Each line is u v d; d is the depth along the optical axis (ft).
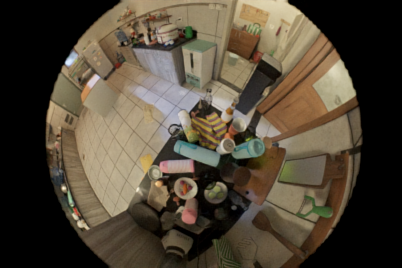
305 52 1.026
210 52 3.317
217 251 0.686
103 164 4.072
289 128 4.163
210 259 0.757
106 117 4.826
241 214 1.282
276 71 1.971
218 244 0.820
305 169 0.631
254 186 1.350
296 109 3.011
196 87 5.439
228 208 1.595
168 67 3.969
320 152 0.552
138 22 2.234
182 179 1.658
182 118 1.774
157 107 5.055
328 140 0.458
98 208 2.609
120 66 6.274
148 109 4.959
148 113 4.899
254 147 1.103
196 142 1.874
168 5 1.247
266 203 1.021
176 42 2.822
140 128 4.743
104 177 3.873
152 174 1.665
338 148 0.273
